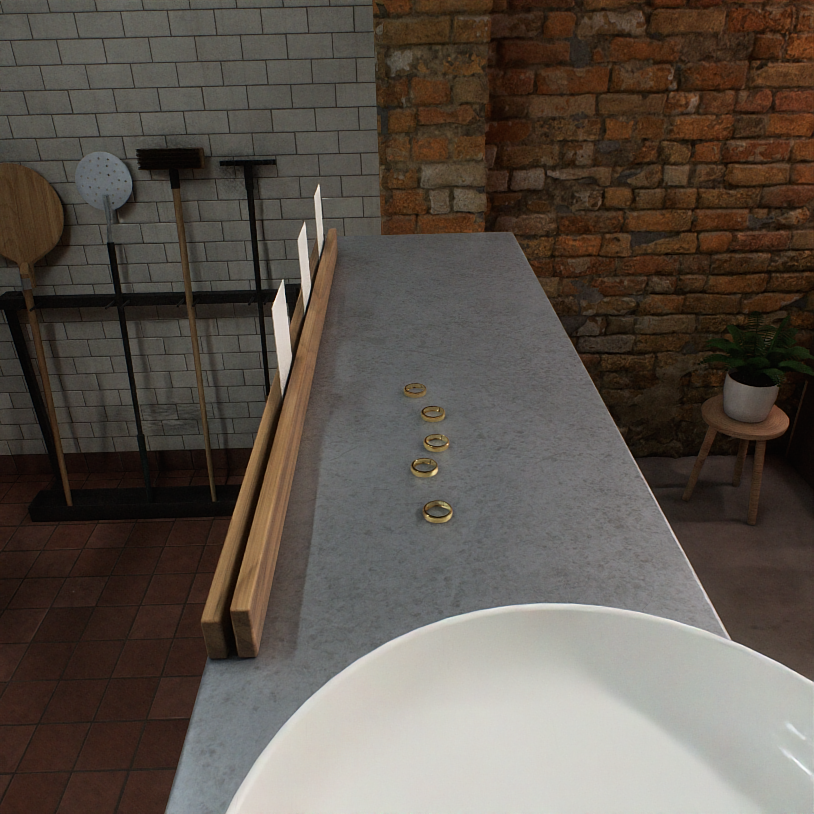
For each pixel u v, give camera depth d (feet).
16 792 6.331
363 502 1.869
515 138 8.556
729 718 0.949
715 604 8.106
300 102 8.262
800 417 10.188
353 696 0.935
